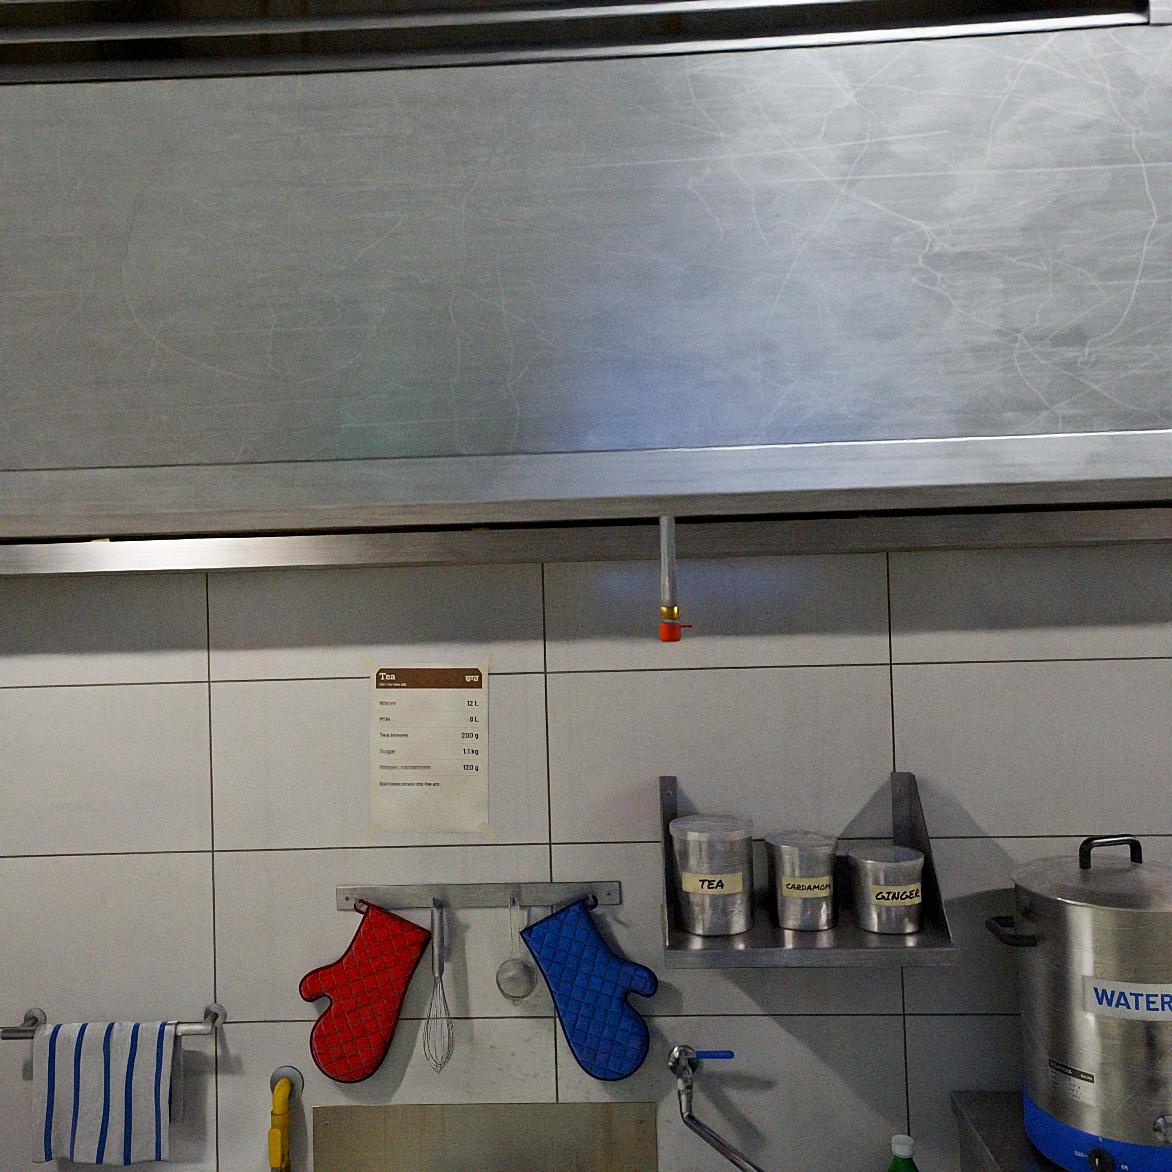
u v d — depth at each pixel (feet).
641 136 2.149
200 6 2.753
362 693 6.144
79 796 6.216
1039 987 5.186
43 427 2.201
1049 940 5.115
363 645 6.146
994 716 5.978
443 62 2.174
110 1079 5.962
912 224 2.123
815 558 6.030
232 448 2.183
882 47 2.129
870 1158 5.991
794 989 6.016
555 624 6.096
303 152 2.181
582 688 6.085
